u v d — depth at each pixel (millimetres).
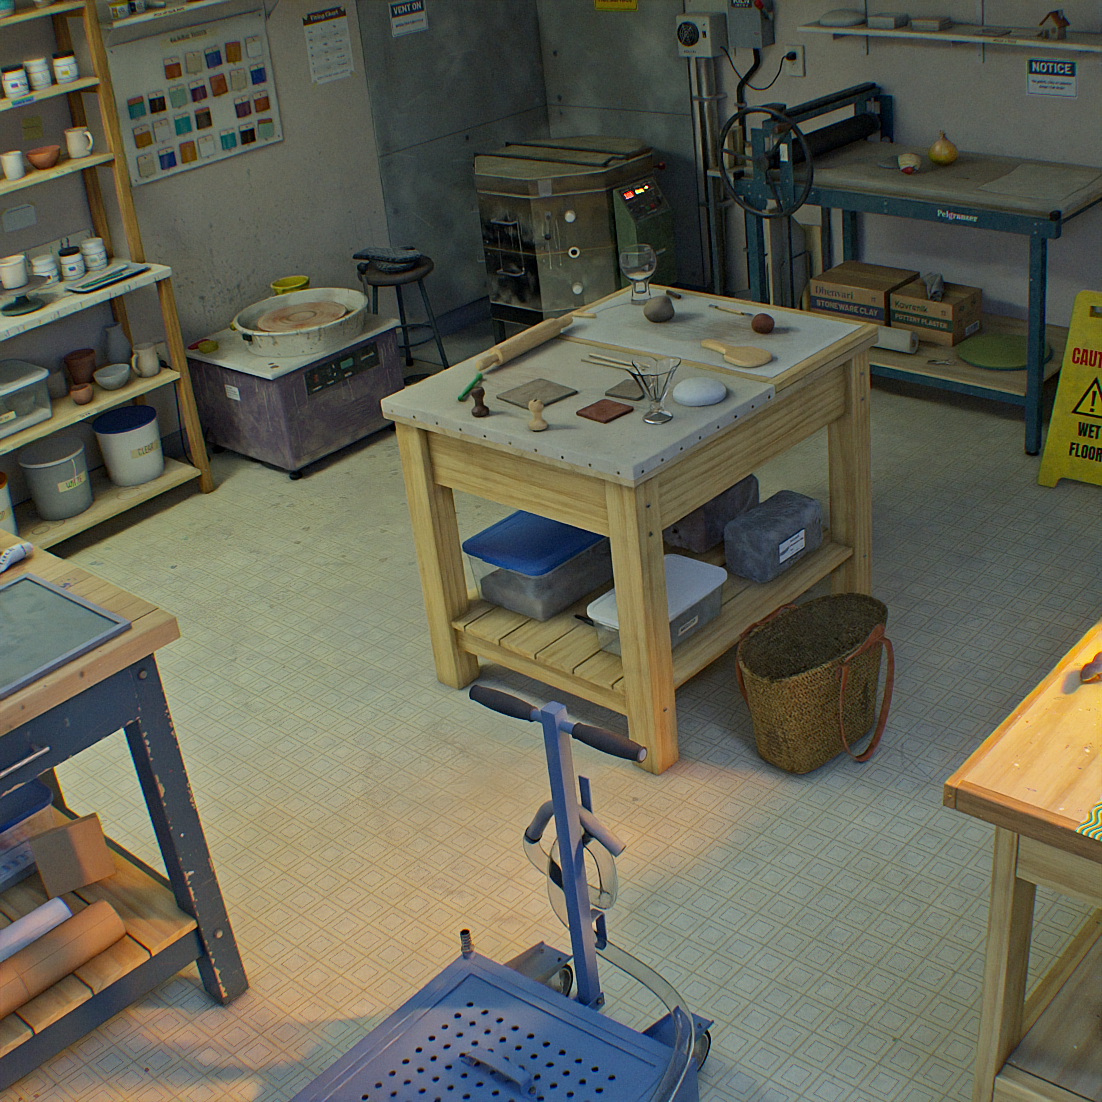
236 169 5480
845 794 3393
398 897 3226
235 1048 2847
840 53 5520
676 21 5808
